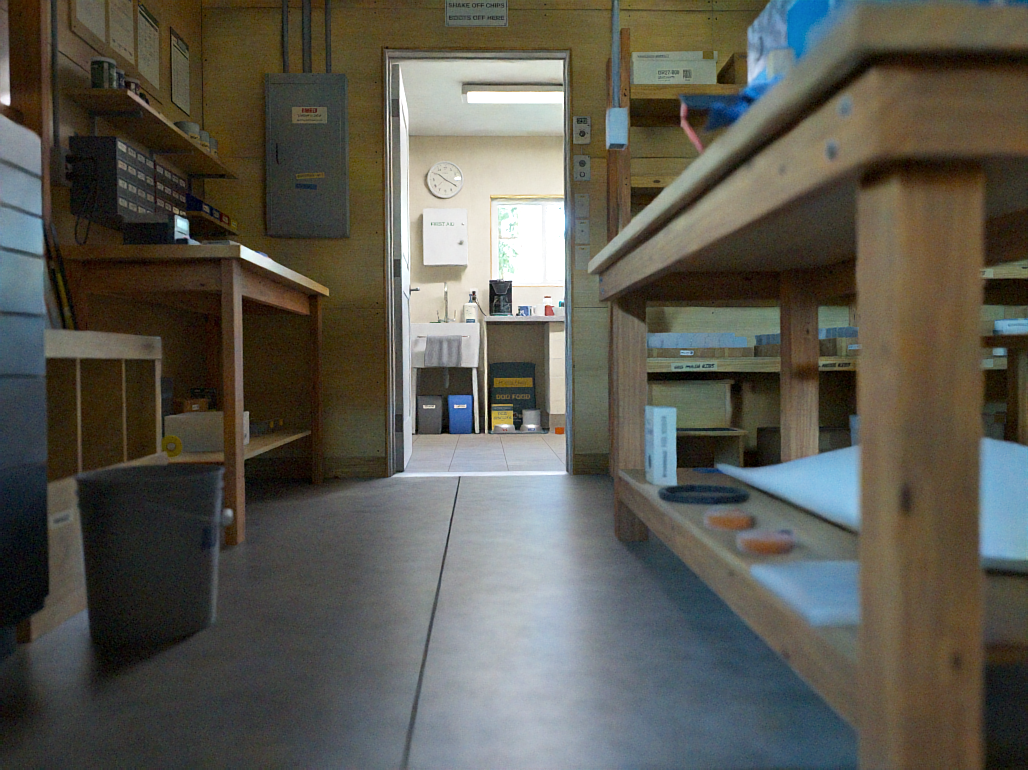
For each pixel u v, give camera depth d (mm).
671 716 1335
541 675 1516
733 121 1220
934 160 855
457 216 7182
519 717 1336
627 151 3776
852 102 870
